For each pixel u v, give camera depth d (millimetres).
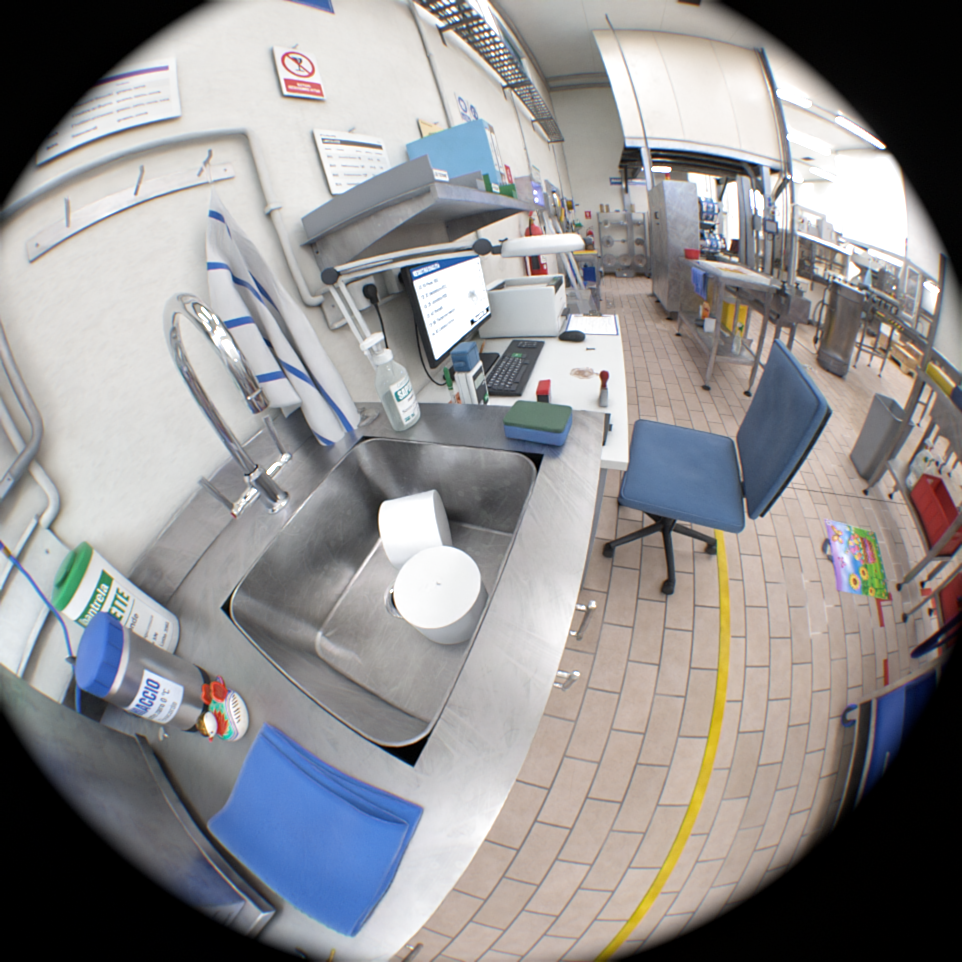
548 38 1343
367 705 288
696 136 1777
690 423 1630
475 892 249
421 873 78
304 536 453
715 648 720
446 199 383
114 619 144
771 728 383
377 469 587
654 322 3066
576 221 5422
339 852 85
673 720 597
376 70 414
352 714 226
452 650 414
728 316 2122
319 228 467
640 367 2279
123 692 103
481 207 752
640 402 1909
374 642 444
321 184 487
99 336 205
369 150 551
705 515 706
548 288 1009
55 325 125
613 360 902
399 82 515
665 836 269
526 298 1071
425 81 609
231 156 274
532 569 291
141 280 242
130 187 141
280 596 405
